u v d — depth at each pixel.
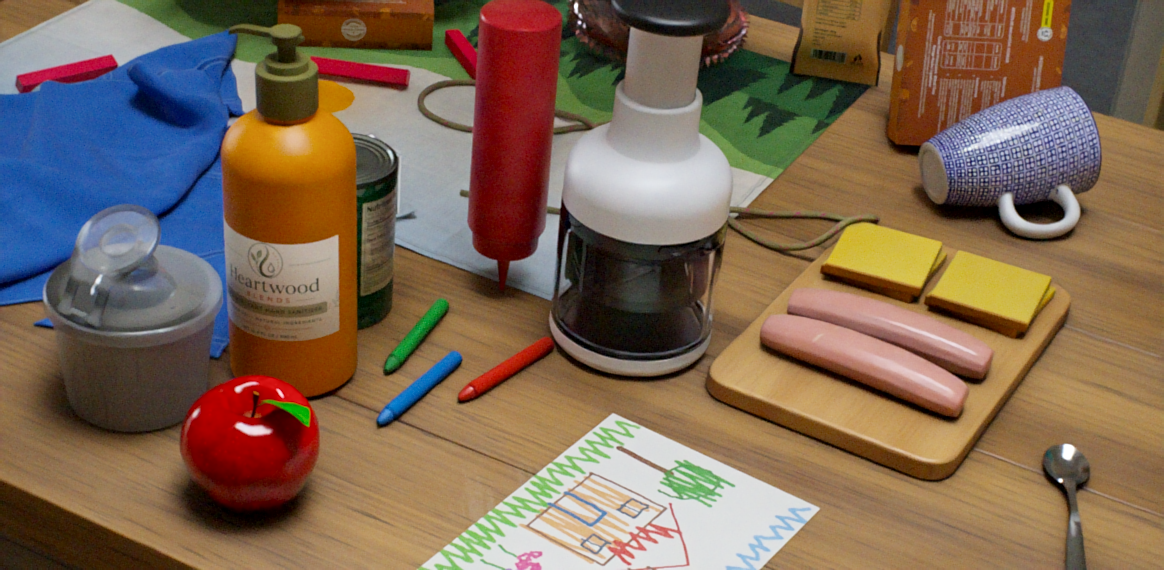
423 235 1.391
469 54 1.630
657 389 1.252
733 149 1.548
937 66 1.544
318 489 1.135
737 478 1.176
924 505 1.169
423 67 1.631
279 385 1.104
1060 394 1.285
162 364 1.140
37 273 1.305
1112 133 1.631
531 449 1.186
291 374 1.196
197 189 1.420
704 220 1.205
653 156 1.195
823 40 1.642
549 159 1.279
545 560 1.096
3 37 1.618
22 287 1.288
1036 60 1.548
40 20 1.652
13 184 1.352
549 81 1.241
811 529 1.140
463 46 1.643
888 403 1.231
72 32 1.634
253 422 1.076
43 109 1.470
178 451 1.156
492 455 1.177
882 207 1.487
